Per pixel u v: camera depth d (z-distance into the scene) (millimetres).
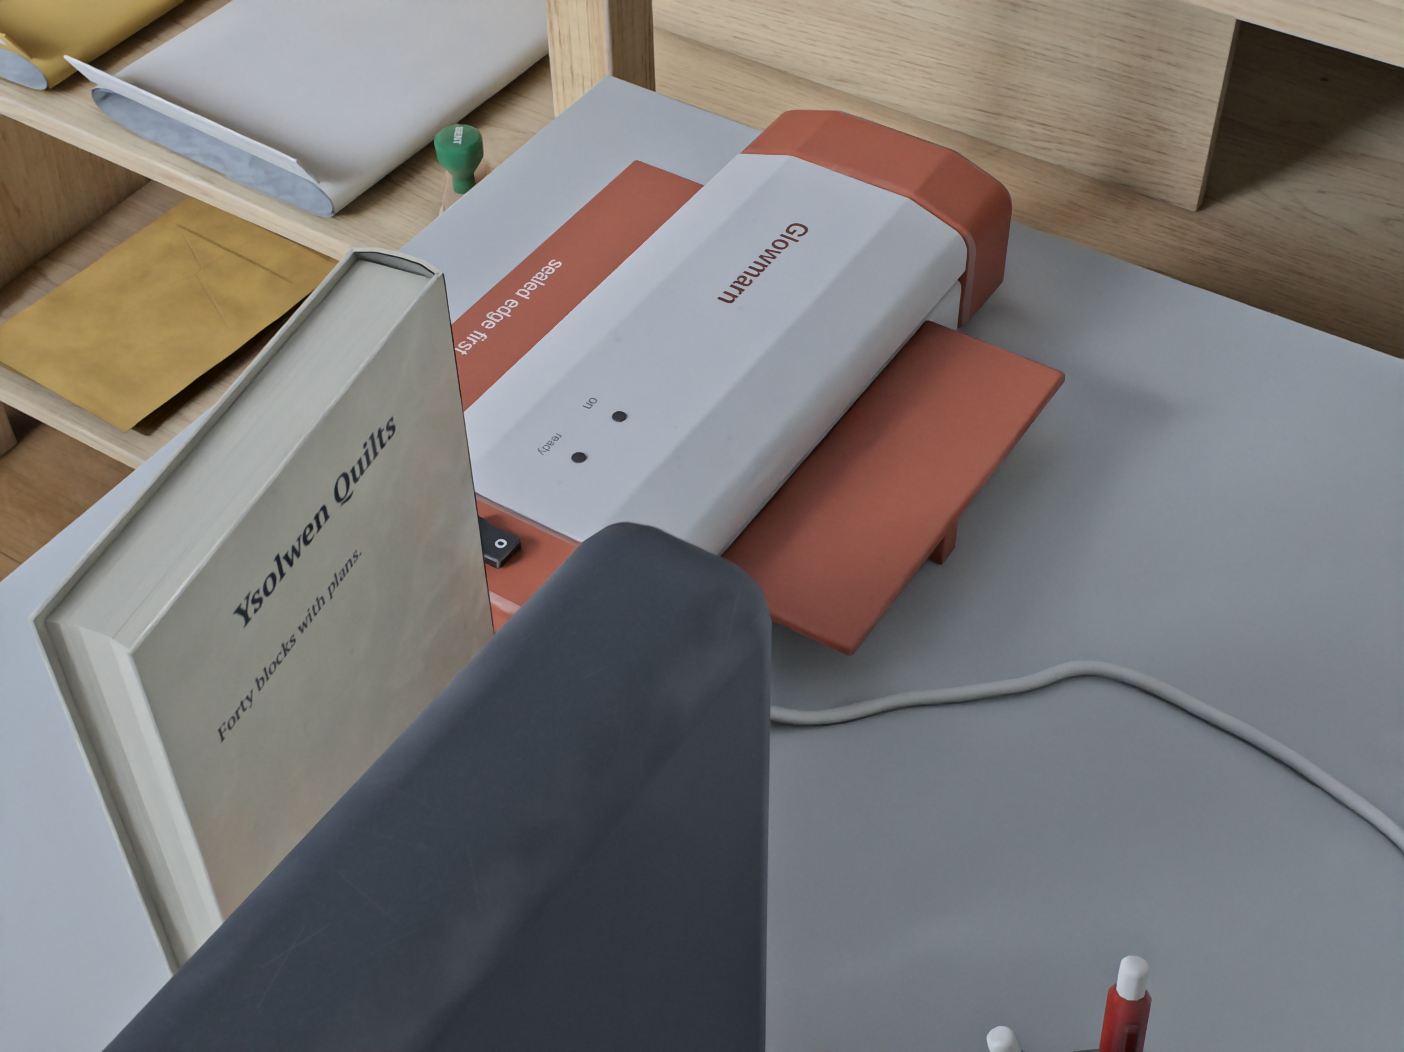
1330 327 1260
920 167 870
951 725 743
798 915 686
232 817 528
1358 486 826
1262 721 741
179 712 487
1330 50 1476
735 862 257
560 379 780
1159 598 785
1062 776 725
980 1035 653
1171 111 1304
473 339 846
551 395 774
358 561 556
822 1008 661
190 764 499
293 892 202
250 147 1329
